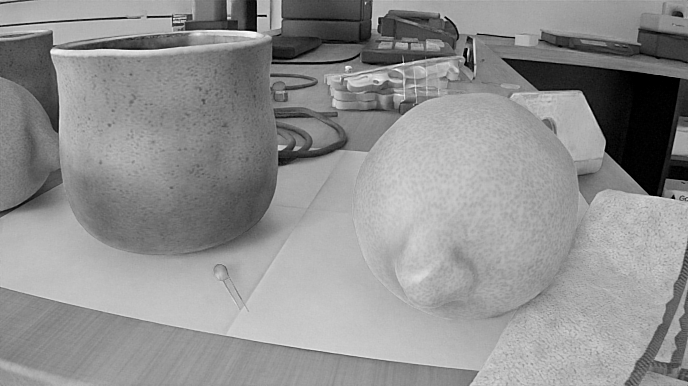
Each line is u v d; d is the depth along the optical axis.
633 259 0.188
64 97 0.171
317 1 1.125
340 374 0.145
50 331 0.154
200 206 0.178
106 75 0.158
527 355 0.136
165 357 0.148
